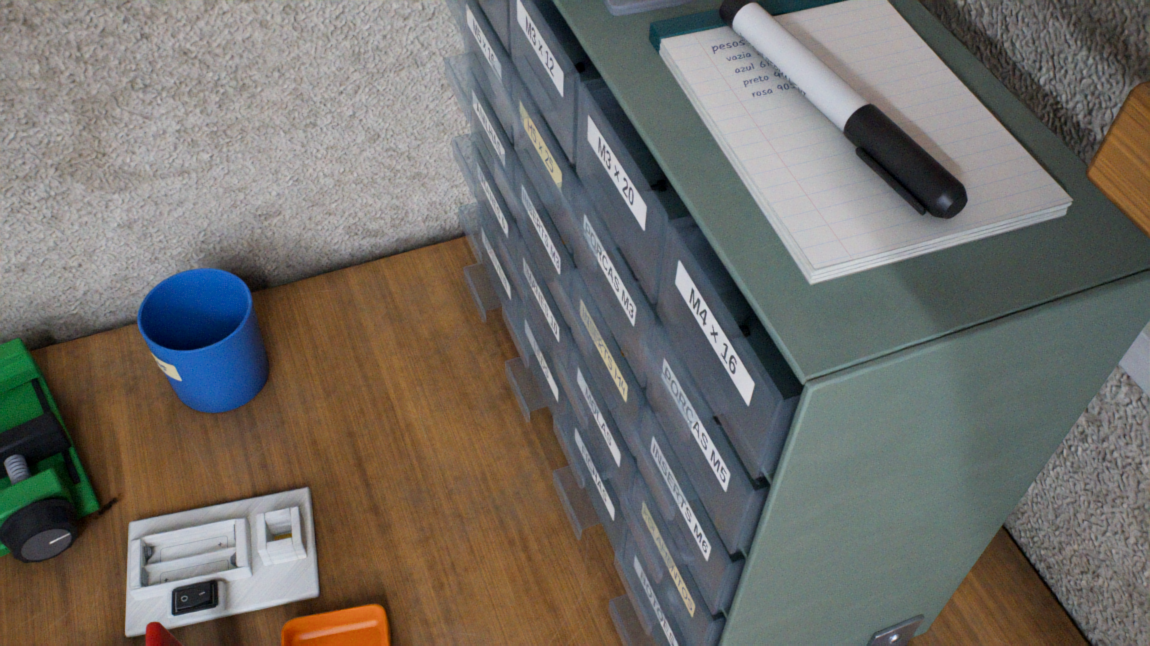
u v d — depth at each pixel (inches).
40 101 24.96
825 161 15.44
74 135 25.95
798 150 15.59
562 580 25.40
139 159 27.15
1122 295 14.61
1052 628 24.90
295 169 29.26
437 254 32.11
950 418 15.61
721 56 17.00
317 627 24.26
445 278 31.49
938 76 16.76
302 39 26.31
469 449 27.70
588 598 25.13
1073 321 14.65
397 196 31.45
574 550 25.91
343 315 30.51
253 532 25.72
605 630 24.63
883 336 13.77
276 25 25.76
